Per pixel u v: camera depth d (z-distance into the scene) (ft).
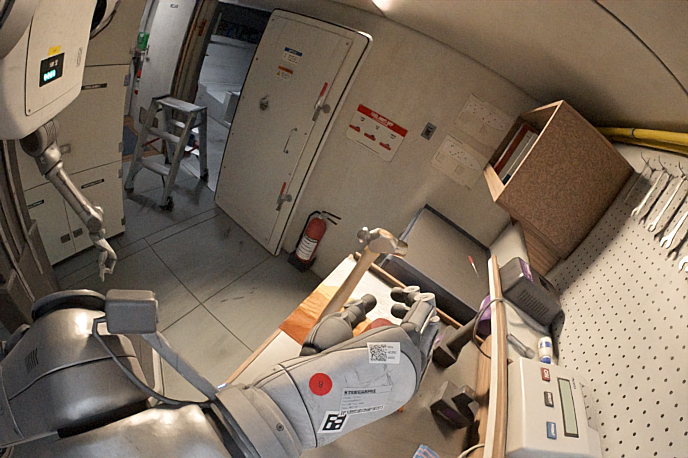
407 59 4.126
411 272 2.956
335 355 0.474
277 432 0.343
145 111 7.775
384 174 5.141
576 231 2.033
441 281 3.093
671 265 0.830
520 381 1.022
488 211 4.554
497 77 3.631
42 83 0.517
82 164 2.870
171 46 5.714
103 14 0.851
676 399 0.421
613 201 1.771
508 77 3.405
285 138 5.219
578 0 0.803
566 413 0.802
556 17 1.142
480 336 2.875
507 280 1.912
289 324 1.960
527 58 2.227
